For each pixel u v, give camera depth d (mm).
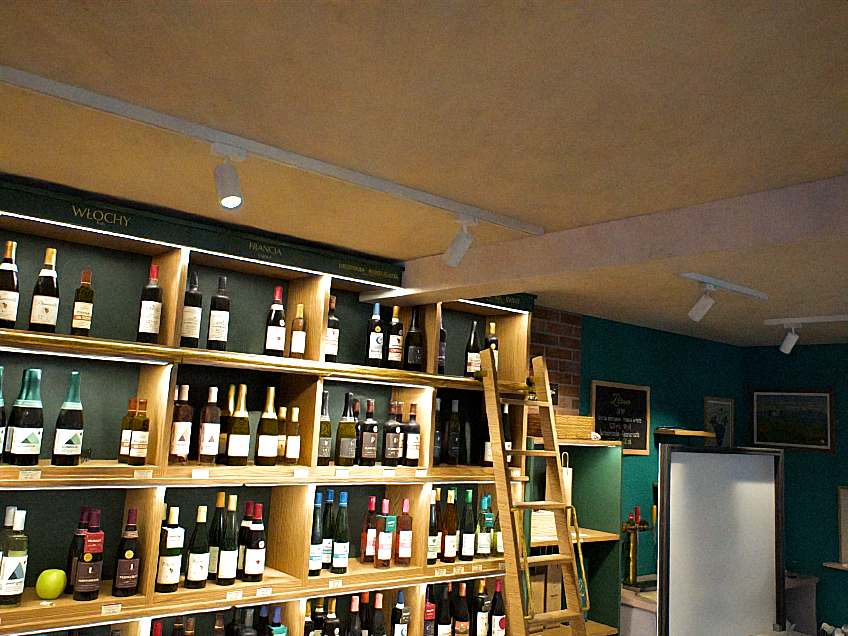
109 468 2656
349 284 3523
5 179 2566
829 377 5566
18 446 2522
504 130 1867
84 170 2407
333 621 3228
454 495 3863
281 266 3129
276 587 3028
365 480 3296
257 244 3049
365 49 1495
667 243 2437
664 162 2026
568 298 4282
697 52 1434
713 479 4331
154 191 2598
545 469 4532
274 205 2682
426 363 3662
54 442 2604
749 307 4229
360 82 1645
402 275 3508
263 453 3068
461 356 4162
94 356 2646
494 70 1552
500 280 3004
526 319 4058
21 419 2536
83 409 2913
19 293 2801
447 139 1949
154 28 1465
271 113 1847
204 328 3238
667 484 3997
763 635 4464
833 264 3087
